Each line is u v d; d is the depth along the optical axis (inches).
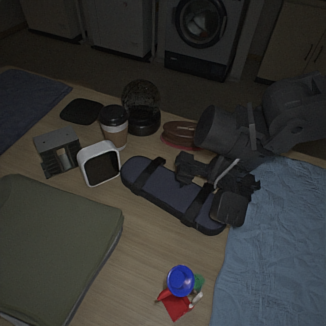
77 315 14.81
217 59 84.46
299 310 15.58
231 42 78.87
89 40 106.53
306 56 76.56
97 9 88.23
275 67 83.65
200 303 15.62
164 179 20.23
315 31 72.39
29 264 14.75
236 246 18.02
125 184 20.49
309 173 23.08
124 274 16.47
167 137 24.03
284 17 72.86
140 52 93.81
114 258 17.11
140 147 24.18
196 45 82.01
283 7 71.27
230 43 79.20
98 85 85.19
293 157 24.54
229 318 15.02
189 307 14.43
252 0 74.55
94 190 20.63
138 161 21.32
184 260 17.31
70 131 20.53
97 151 18.53
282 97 11.51
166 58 91.54
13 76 30.06
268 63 83.60
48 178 21.08
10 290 13.79
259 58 102.88
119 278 16.29
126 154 23.47
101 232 16.35
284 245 18.31
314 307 15.74
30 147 23.32
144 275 16.51
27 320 13.18
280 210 20.30
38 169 21.70
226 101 83.54
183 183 18.42
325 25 70.51
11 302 13.52
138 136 25.07
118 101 28.79
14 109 26.09
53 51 98.84
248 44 83.63
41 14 98.70
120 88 84.81
